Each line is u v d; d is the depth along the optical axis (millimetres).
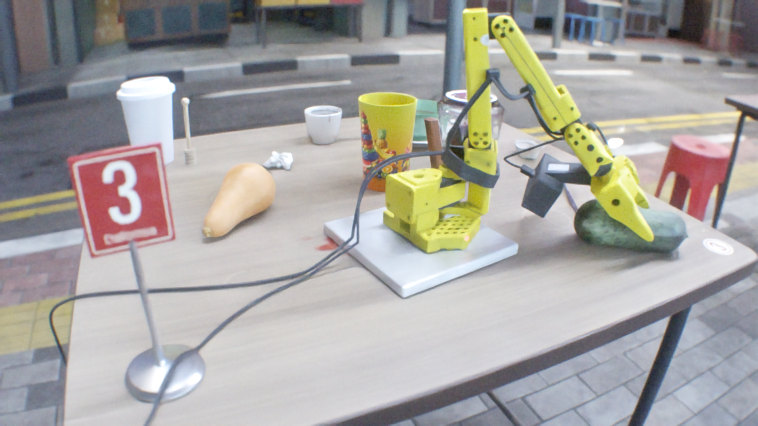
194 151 828
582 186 787
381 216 643
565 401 1371
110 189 323
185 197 715
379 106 683
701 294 544
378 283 536
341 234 599
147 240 351
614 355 1542
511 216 685
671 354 682
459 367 425
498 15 499
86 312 467
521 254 595
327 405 383
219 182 766
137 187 333
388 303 505
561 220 678
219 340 445
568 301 511
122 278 525
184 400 377
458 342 454
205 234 595
